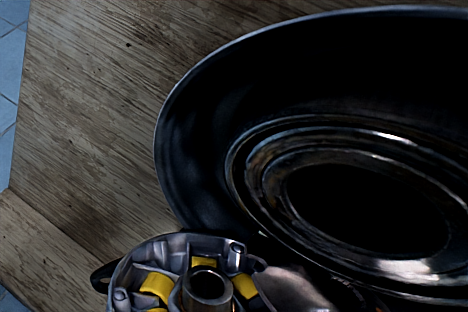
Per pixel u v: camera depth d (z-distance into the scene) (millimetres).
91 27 280
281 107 166
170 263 266
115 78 291
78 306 419
